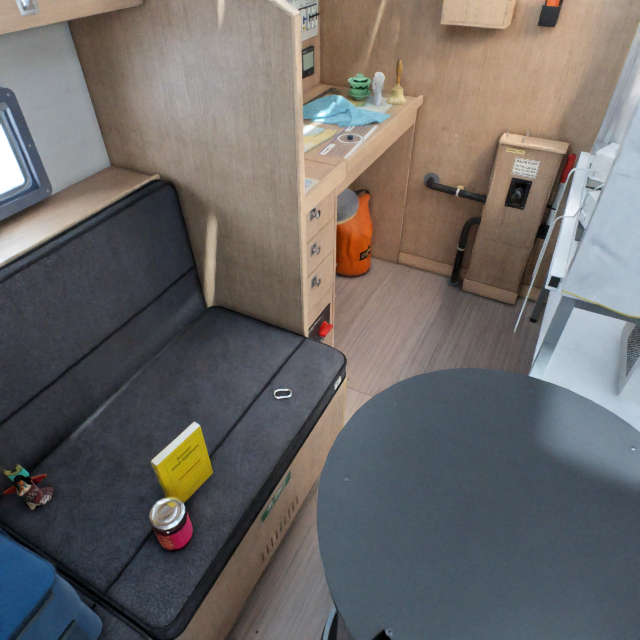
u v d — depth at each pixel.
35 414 1.148
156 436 1.206
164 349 1.455
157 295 1.414
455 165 2.128
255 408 1.274
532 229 2.049
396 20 1.895
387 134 1.743
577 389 1.614
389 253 2.555
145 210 1.286
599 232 0.974
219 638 1.214
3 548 0.749
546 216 2.065
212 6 1.008
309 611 1.321
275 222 1.286
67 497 1.087
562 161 1.905
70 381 1.212
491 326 2.192
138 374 1.377
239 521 1.071
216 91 1.128
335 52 2.080
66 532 1.030
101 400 1.320
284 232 1.292
